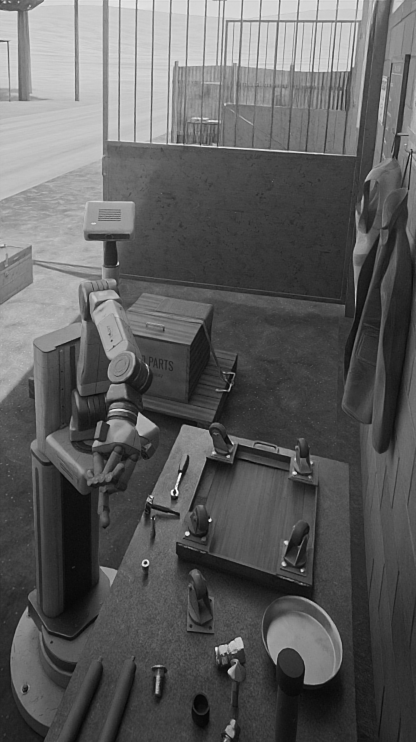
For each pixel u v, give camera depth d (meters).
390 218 1.584
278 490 1.360
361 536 2.195
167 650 1.003
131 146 4.273
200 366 3.033
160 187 4.306
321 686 0.939
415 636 1.184
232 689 0.920
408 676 1.227
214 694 0.940
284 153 4.012
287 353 3.583
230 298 4.400
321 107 9.852
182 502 1.333
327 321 4.047
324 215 4.058
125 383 1.032
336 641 1.000
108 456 0.967
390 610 1.500
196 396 2.880
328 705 0.932
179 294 4.449
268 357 3.528
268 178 4.093
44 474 1.583
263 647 1.013
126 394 1.009
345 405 1.854
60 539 1.655
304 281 4.208
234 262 4.305
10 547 2.107
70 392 1.580
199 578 1.061
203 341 3.046
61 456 1.471
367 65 3.745
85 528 1.726
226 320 4.022
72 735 0.867
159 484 1.388
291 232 4.145
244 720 0.907
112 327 1.159
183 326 2.923
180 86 10.605
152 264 4.472
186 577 1.141
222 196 4.207
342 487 1.395
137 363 1.053
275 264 4.231
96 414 1.454
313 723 0.907
